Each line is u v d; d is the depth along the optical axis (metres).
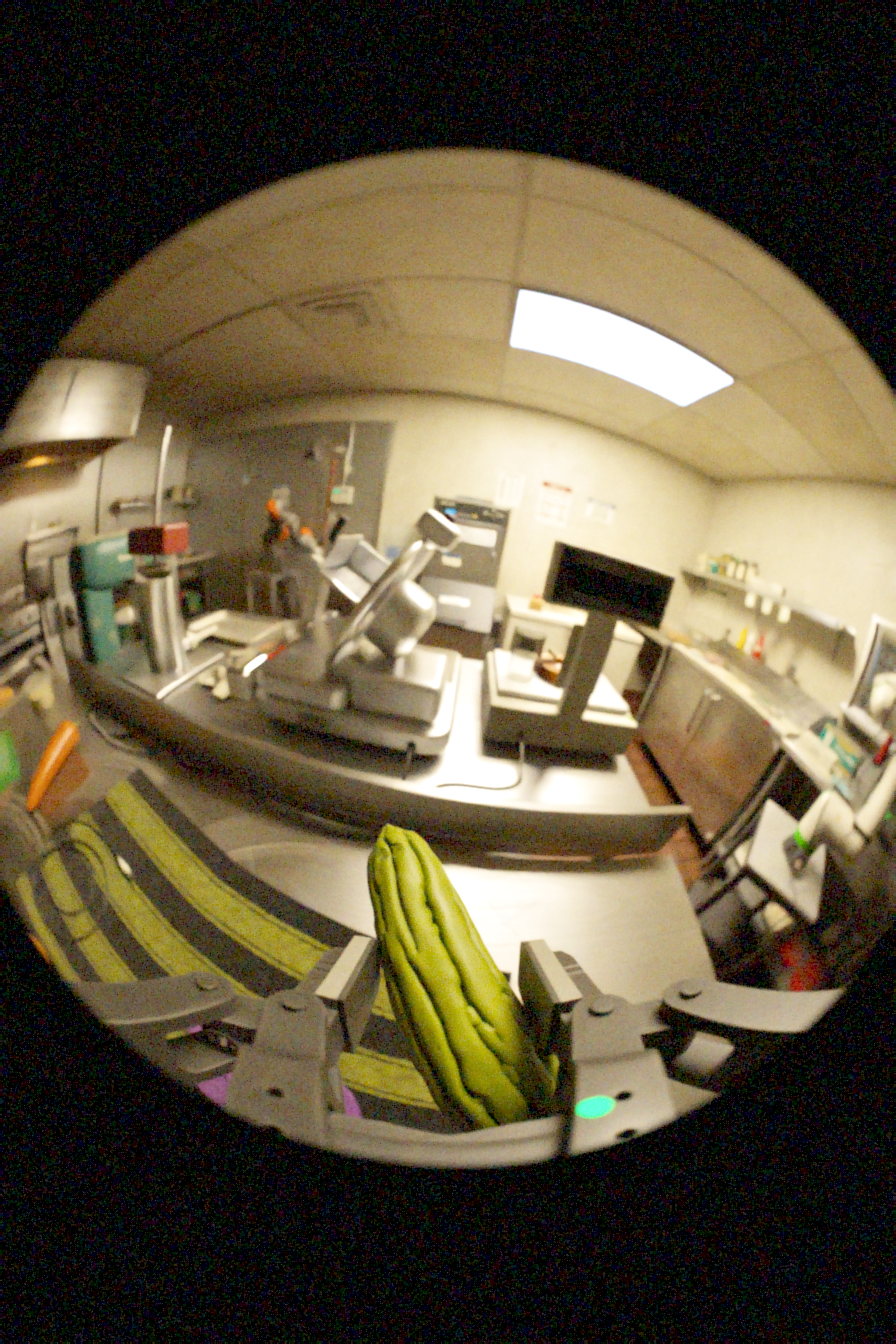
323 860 0.353
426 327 1.113
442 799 0.407
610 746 0.665
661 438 1.850
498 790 0.551
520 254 0.444
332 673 0.575
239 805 0.387
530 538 2.592
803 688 1.196
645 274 0.342
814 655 1.122
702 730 1.540
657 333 0.678
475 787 0.550
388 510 2.570
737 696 1.284
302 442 2.313
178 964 0.124
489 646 3.011
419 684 0.556
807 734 0.787
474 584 2.235
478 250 0.451
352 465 2.411
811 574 1.138
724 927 0.581
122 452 1.316
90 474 1.038
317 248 0.341
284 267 0.405
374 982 0.055
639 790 0.584
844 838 0.277
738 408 0.901
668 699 1.972
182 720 0.404
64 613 0.366
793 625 1.334
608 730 0.648
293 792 0.434
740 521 1.877
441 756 0.616
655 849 0.451
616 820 0.413
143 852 0.229
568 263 0.437
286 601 2.957
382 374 1.777
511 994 0.052
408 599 0.559
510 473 2.377
